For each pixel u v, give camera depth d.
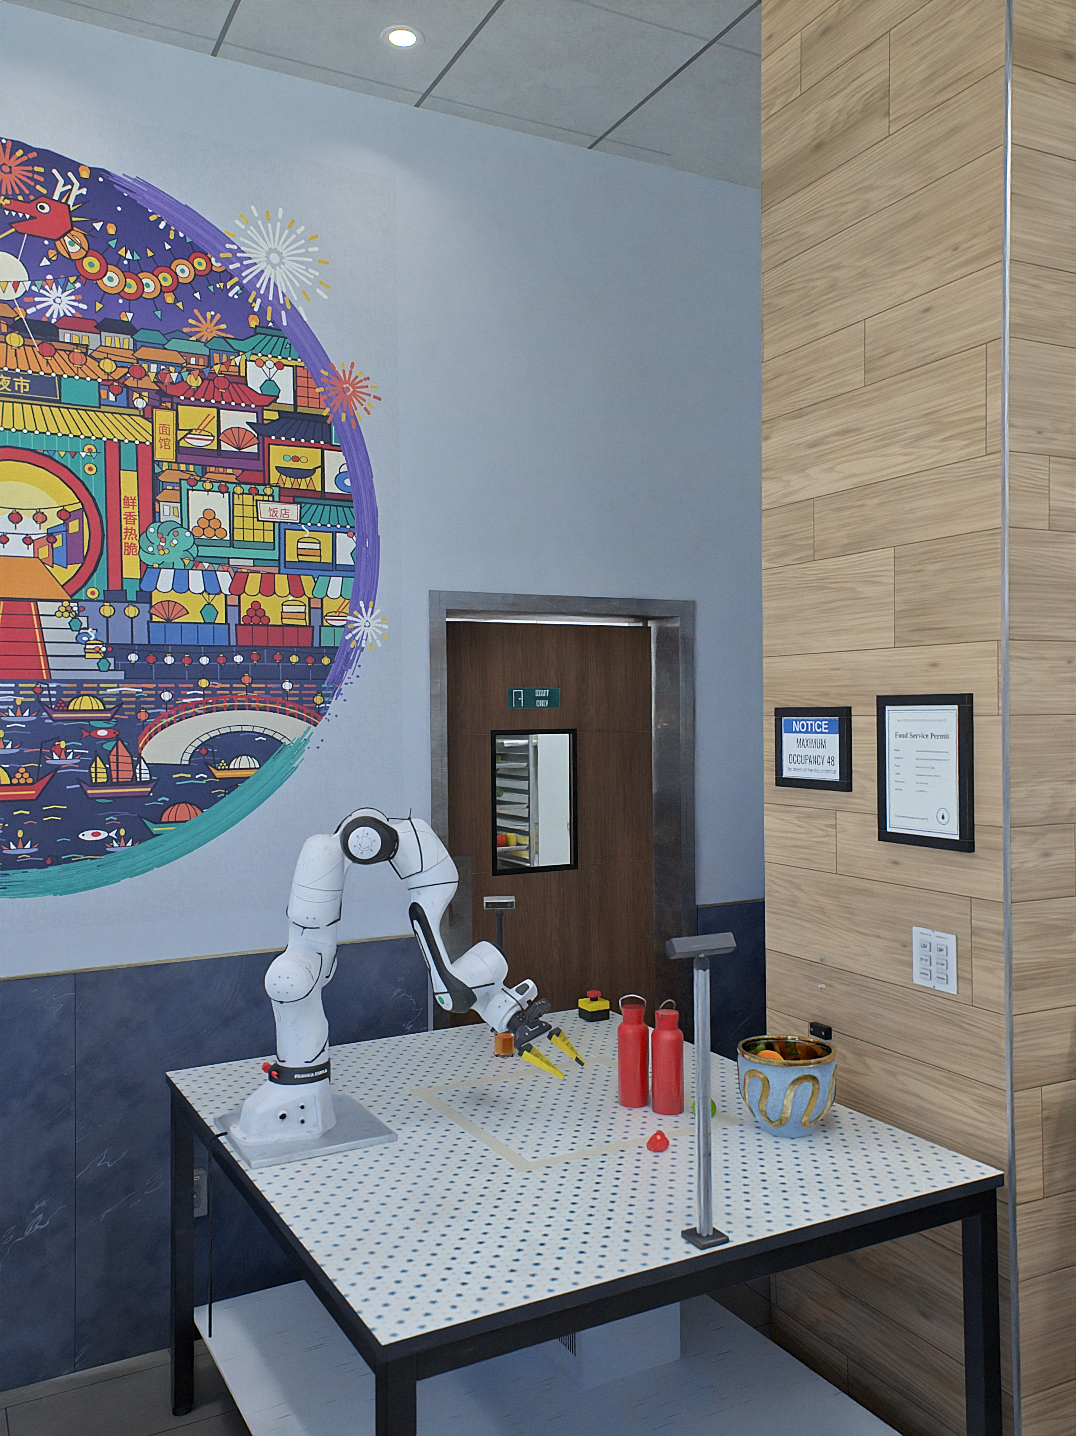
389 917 3.666
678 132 3.878
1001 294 2.414
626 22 3.268
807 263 2.929
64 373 3.238
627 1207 2.209
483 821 3.968
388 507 3.660
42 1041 3.208
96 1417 3.048
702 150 4.003
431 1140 2.559
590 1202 2.232
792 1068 2.510
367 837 2.509
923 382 2.598
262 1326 3.001
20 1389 3.181
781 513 3.023
